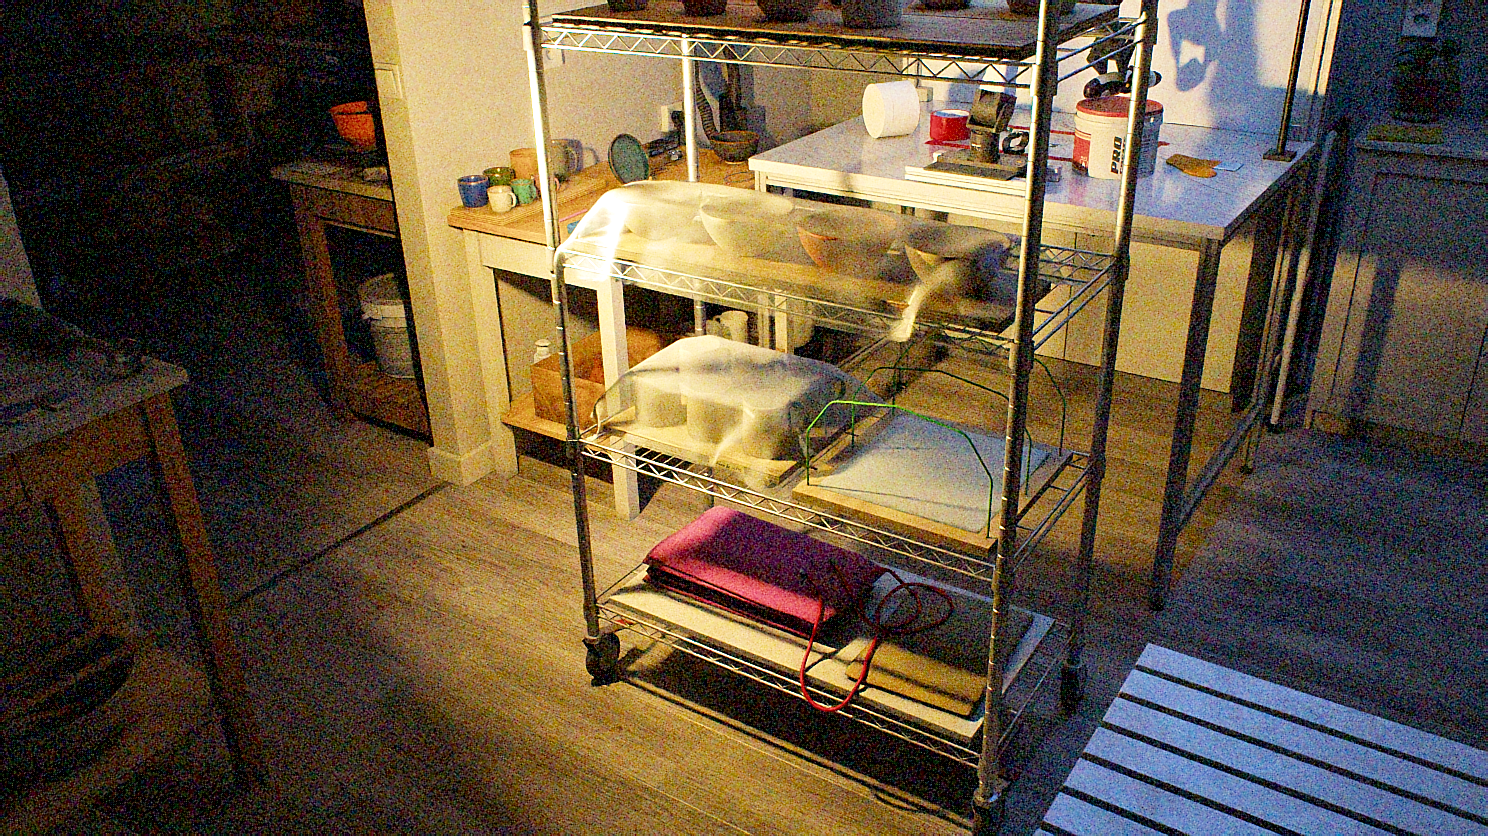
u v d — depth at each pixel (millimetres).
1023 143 2864
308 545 3078
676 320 3868
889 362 4013
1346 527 3008
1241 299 3377
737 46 3961
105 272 4606
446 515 3193
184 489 2016
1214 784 1118
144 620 2800
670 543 2501
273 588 2905
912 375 3913
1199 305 2398
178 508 2015
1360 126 3455
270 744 2402
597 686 2535
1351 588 2772
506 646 2669
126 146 4917
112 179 4483
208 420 3765
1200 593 2772
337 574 2952
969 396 3758
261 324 4504
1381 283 3217
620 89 3518
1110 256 2000
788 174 2832
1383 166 3100
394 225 3220
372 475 3407
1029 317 1657
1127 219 1959
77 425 1811
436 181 3010
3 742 2075
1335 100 3465
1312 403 3433
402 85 2864
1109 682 2497
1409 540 2946
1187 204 2434
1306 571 2840
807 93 4396
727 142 3353
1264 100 2924
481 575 2929
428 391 3271
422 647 2675
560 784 2276
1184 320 3492
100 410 1836
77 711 2139
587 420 3149
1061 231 3598
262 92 5546
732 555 2461
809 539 2502
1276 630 2639
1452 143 3033
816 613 2276
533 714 2460
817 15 1837
